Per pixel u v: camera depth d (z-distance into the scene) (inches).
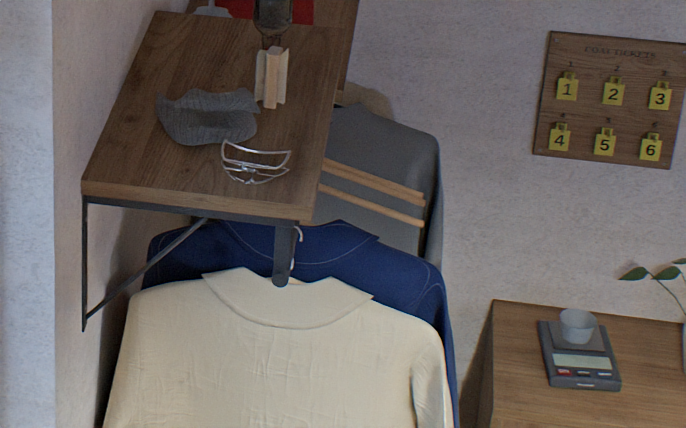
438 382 98.65
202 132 95.26
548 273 144.88
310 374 99.63
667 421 132.19
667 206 139.52
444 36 136.70
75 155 90.19
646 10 132.03
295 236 96.34
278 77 99.50
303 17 124.68
